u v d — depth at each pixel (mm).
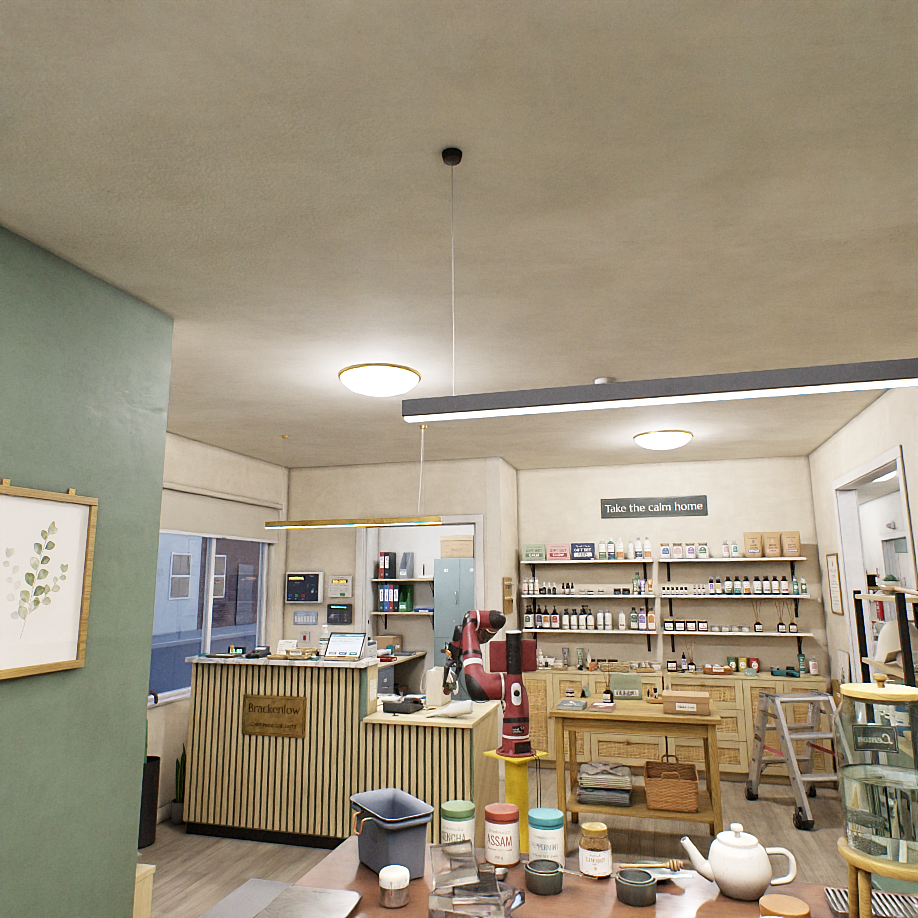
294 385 3748
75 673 2220
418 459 6078
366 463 6271
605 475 6447
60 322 2241
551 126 1615
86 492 2304
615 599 6235
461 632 4279
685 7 1280
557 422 4671
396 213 1994
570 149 1702
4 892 1943
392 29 1328
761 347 3173
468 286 2494
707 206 1966
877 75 1457
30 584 2064
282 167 1769
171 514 4870
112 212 1980
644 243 2182
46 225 2050
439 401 1593
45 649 2101
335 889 1482
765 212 2001
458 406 1578
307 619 6194
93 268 2334
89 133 1631
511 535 6287
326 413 4382
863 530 10010
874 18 1308
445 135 1645
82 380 2314
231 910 3341
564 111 1563
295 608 6260
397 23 1313
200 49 1375
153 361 2654
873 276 2431
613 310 2725
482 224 2059
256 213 1990
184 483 5052
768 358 3333
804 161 1756
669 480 6279
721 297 2605
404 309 2703
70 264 2293
